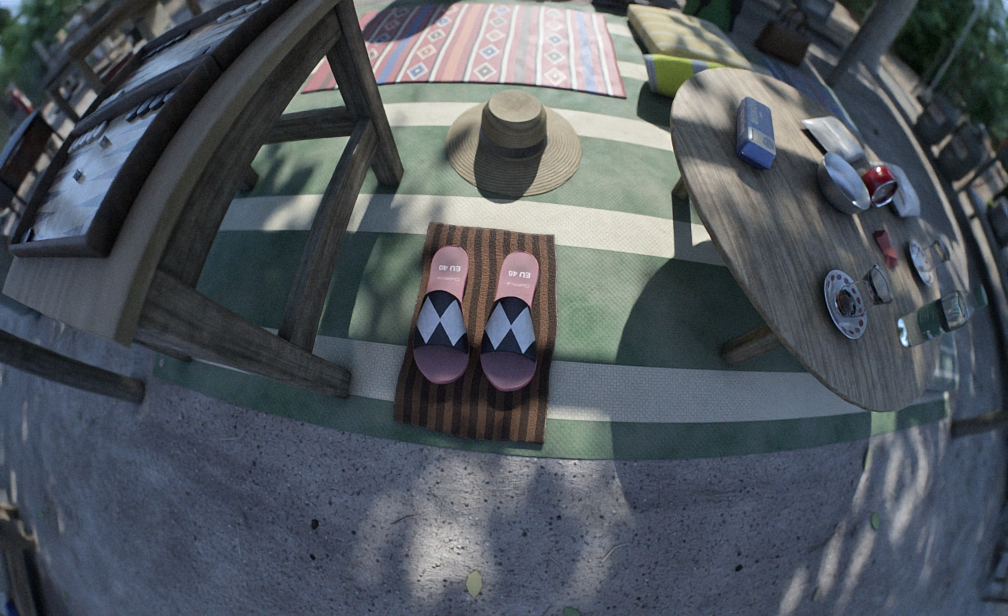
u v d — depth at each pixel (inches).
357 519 21.38
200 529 19.64
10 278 6.54
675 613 18.53
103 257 6.52
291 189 31.55
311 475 22.39
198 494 20.80
